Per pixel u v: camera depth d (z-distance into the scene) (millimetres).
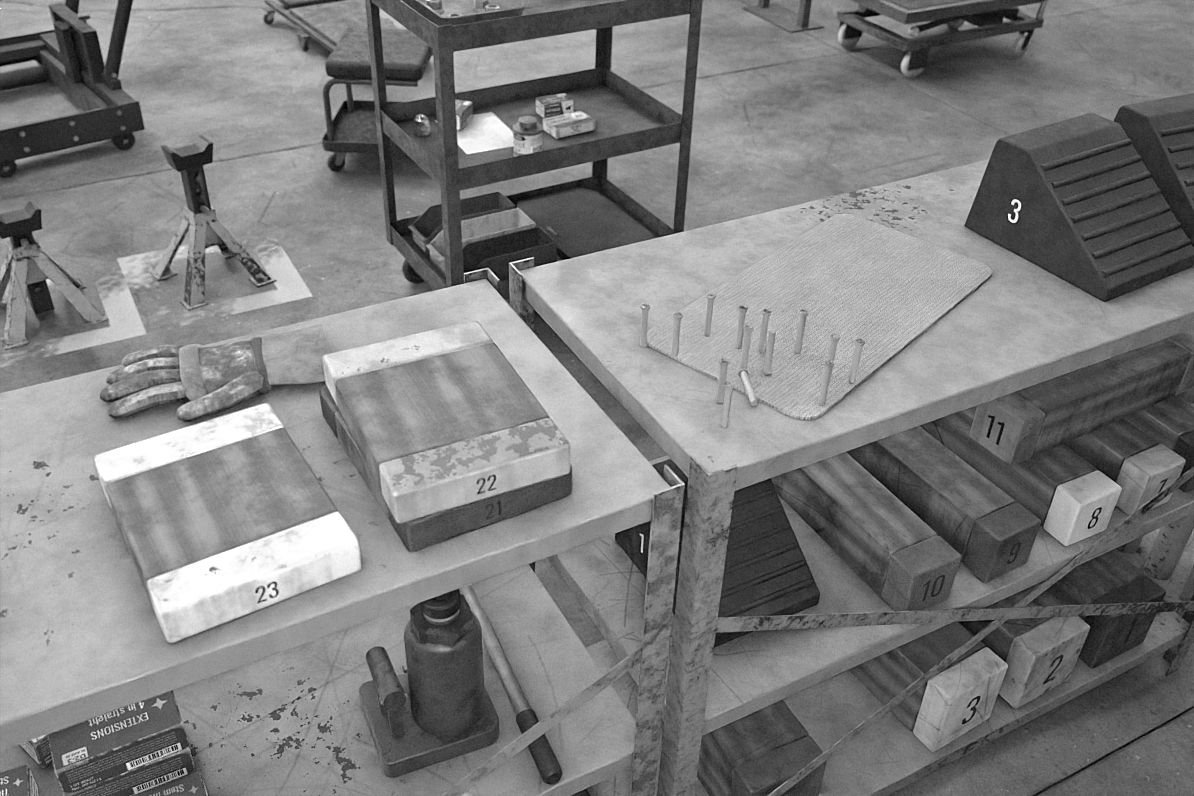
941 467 1737
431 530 1076
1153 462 1763
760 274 1530
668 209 3763
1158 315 1484
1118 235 1540
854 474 1716
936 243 1628
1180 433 1829
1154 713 2125
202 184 3126
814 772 1717
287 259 3409
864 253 1588
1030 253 1584
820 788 1758
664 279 1520
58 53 4318
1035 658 1894
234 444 1143
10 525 1095
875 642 1562
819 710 1958
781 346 1388
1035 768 2017
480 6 2757
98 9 5242
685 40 5151
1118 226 1540
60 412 1241
